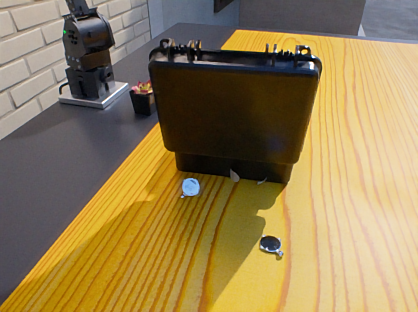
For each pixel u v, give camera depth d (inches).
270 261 17.28
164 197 21.35
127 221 19.64
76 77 31.69
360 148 25.97
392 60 43.12
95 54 30.88
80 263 17.21
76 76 31.62
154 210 20.38
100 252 17.79
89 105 32.00
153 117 30.41
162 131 19.11
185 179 22.86
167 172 23.53
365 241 18.33
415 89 35.41
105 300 15.50
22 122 45.25
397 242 18.24
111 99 32.82
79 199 21.31
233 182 22.57
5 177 23.19
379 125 28.96
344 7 149.95
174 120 18.24
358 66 41.13
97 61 31.33
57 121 29.84
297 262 17.22
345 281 16.27
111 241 18.41
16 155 25.43
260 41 50.00
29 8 42.96
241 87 15.78
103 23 29.61
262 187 22.14
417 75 38.77
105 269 16.91
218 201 21.02
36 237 18.70
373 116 30.32
